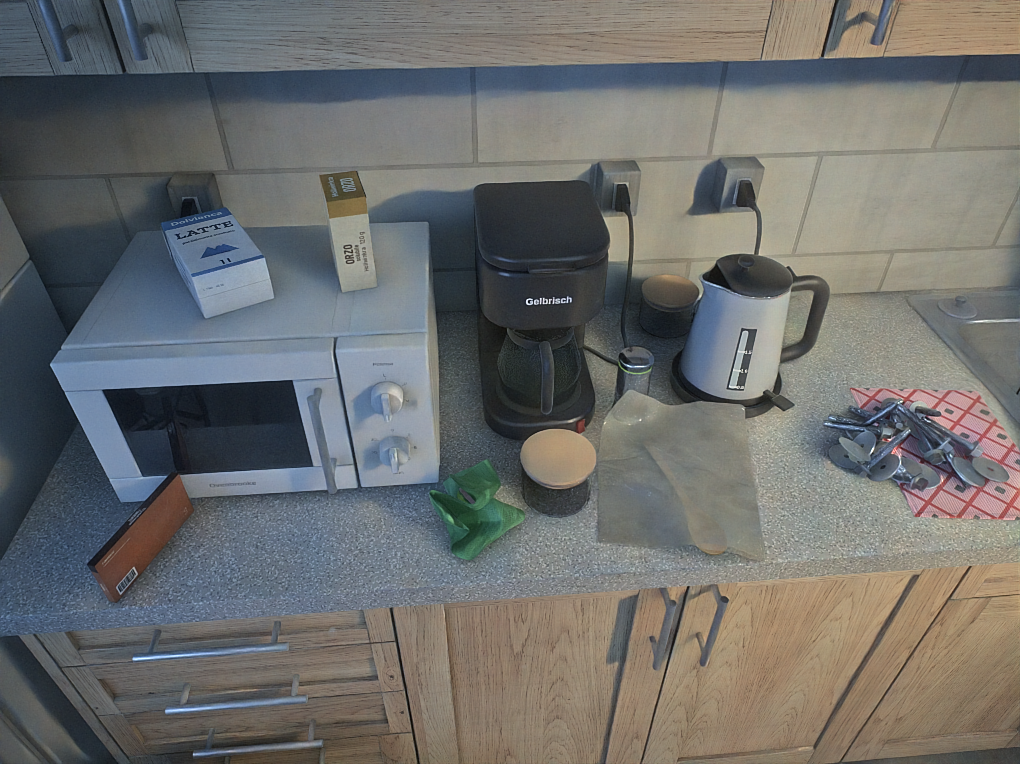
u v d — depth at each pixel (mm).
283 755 1250
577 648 1126
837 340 1321
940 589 1092
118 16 736
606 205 1224
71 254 1252
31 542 962
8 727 1087
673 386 1205
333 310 927
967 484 1033
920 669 1250
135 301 941
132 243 1060
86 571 927
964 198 1333
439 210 1258
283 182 1202
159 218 1224
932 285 1454
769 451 1099
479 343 1214
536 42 786
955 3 798
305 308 930
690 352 1158
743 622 1119
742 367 1107
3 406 1111
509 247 942
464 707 1214
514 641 1098
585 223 995
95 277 1283
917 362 1271
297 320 909
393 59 784
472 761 1347
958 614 1143
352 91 1120
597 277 969
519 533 976
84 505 1012
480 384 1220
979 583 1091
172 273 996
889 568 973
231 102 1115
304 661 1068
